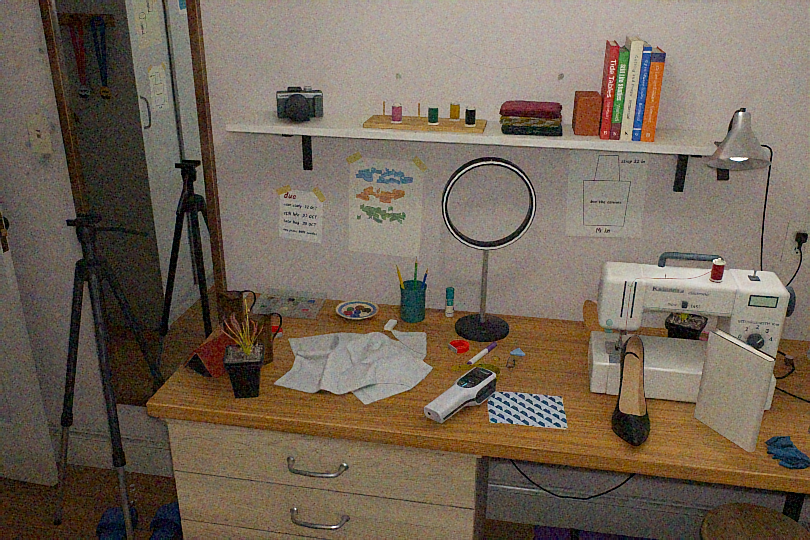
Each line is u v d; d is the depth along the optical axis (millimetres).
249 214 2185
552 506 2373
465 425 1622
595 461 1537
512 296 2135
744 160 1587
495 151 1982
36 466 2525
